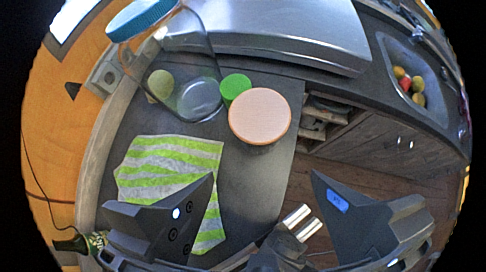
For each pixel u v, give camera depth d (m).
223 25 0.320
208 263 0.267
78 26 0.180
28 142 0.102
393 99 0.329
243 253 0.252
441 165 0.447
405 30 0.396
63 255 0.149
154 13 0.125
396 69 0.455
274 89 0.370
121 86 0.369
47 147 0.190
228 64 0.410
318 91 0.399
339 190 0.079
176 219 0.074
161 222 0.062
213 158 0.330
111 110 0.356
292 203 1.123
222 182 0.318
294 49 0.316
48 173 0.191
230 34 0.321
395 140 0.483
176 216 0.073
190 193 0.089
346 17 0.303
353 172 1.130
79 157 0.318
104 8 0.234
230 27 0.314
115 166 0.357
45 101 0.162
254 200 0.300
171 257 0.064
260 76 0.386
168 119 0.378
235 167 0.324
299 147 1.099
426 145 0.393
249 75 0.390
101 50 0.307
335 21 0.297
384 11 0.389
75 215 0.256
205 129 0.357
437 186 0.879
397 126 0.398
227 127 0.353
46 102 0.167
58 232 0.179
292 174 1.190
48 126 0.189
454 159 0.306
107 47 0.307
